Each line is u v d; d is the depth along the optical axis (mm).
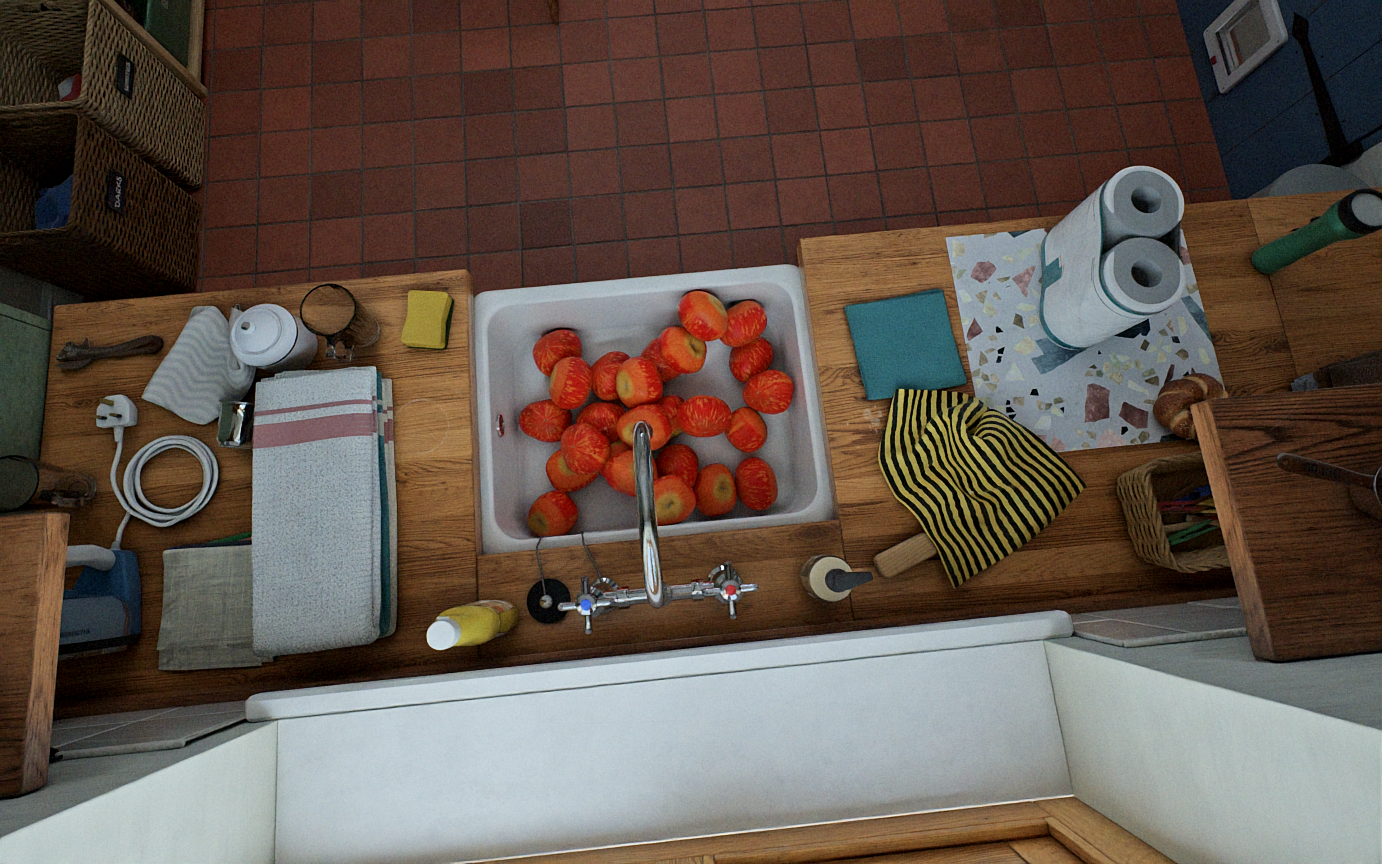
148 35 2014
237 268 2137
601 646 1049
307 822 803
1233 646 713
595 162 2218
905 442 1104
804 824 805
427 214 2178
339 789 810
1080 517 1092
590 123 2248
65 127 1791
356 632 951
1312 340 1155
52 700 632
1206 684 583
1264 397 673
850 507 1094
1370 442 664
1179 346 1151
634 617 1058
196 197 2186
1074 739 801
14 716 607
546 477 1333
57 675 1036
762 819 806
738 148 2231
